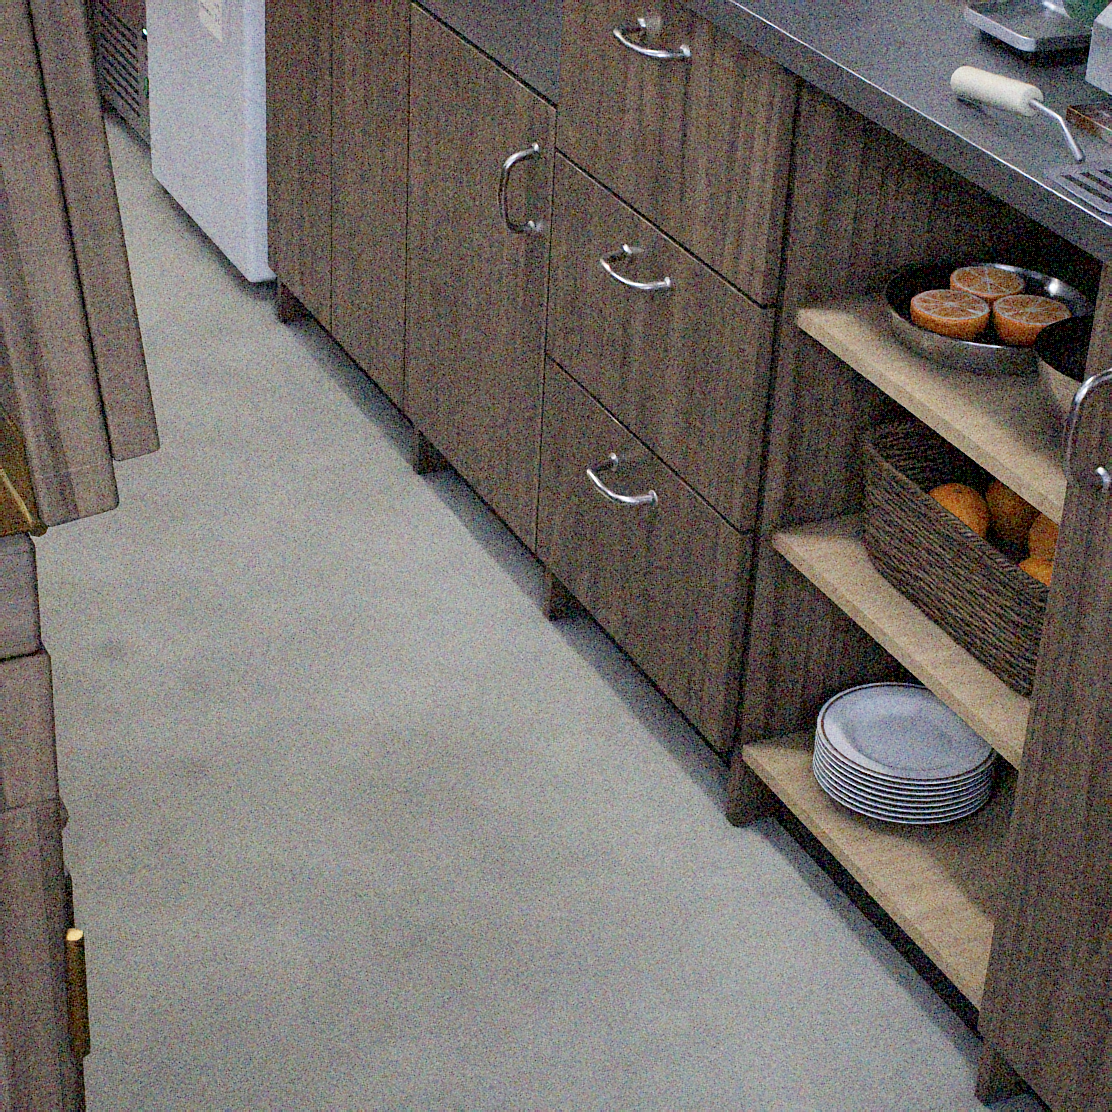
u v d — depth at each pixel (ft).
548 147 9.319
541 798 9.179
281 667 9.880
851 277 8.140
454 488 11.250
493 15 9.554
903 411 8.505
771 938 8.521
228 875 8.692
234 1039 7.950
